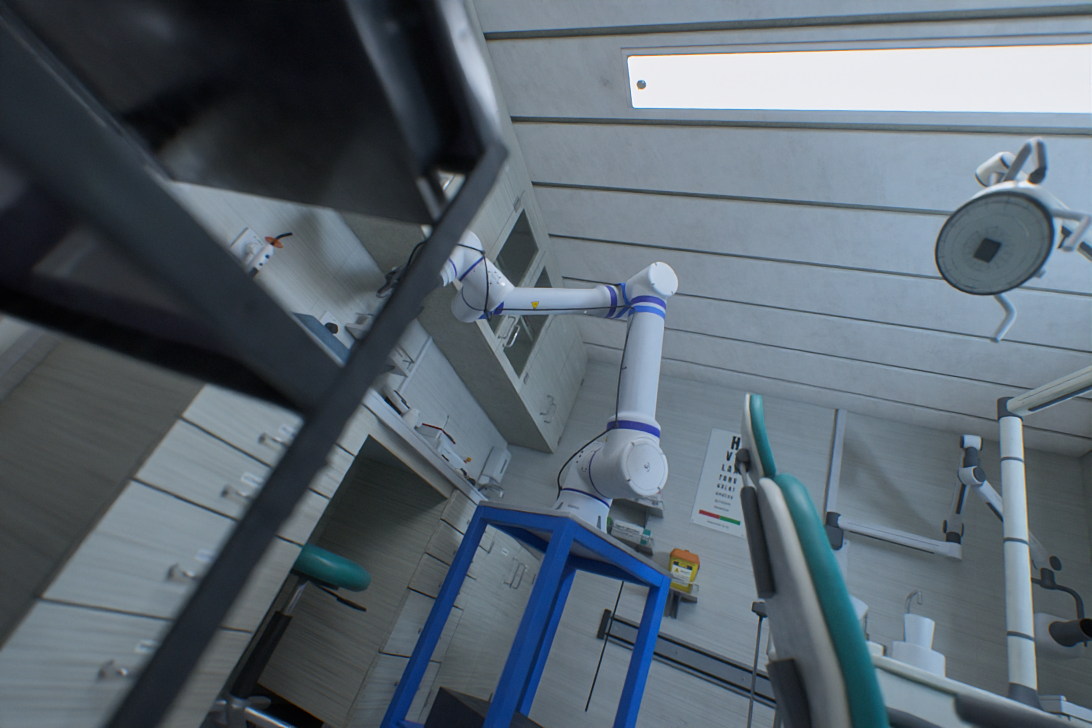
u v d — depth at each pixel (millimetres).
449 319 2080
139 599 898
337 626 1664
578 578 2705
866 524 2421
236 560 441
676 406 3112
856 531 2424
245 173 792
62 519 835
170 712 415
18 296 724
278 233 1522
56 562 793
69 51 695
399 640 1669
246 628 1114
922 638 1329
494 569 2249
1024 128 1442
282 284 1565
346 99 588
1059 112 1360
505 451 2994
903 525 2515
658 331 1632
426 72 603
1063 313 1868
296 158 714
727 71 1557
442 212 694
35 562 800
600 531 1368
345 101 591
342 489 1907
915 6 1289
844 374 2605
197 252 351
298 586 1457
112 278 497
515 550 2429
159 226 325
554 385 2900
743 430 1302
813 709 905
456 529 1900
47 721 804
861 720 780
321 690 1571
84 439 922
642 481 1420
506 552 2334
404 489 1878
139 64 666
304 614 1709
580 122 1938
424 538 1761
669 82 1648
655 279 1664
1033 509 2434
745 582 2529
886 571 2428
